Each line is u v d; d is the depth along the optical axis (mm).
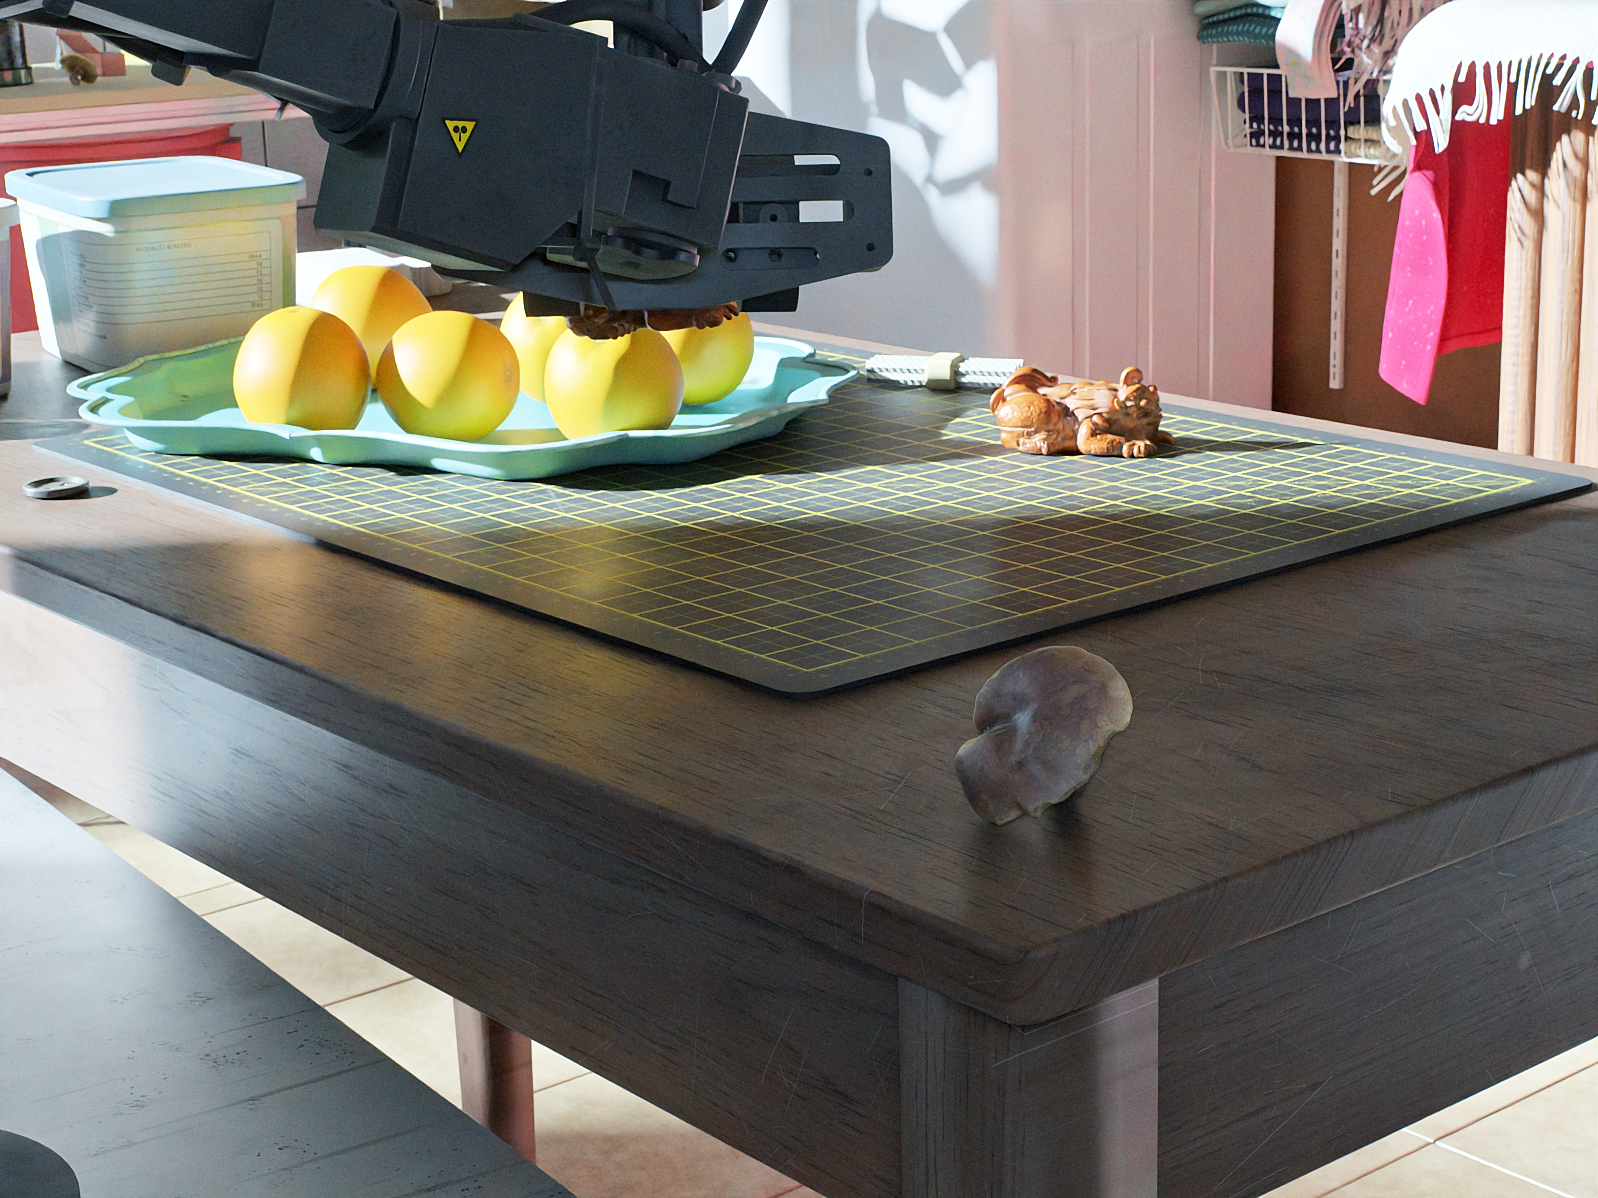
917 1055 791
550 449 1227
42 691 1270
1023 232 3986
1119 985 736
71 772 1262
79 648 1229
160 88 3802
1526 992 932
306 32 700
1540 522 1140
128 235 1515
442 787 1004
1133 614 1021
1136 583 1053
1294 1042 855
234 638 1025
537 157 748
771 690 935
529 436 1348
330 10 703
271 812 1113
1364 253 4283
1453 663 950
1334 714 898
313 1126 947
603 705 929
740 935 876
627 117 764
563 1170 2314
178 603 1074
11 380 1559
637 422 1265
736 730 899
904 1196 808
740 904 803
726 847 803
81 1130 949
